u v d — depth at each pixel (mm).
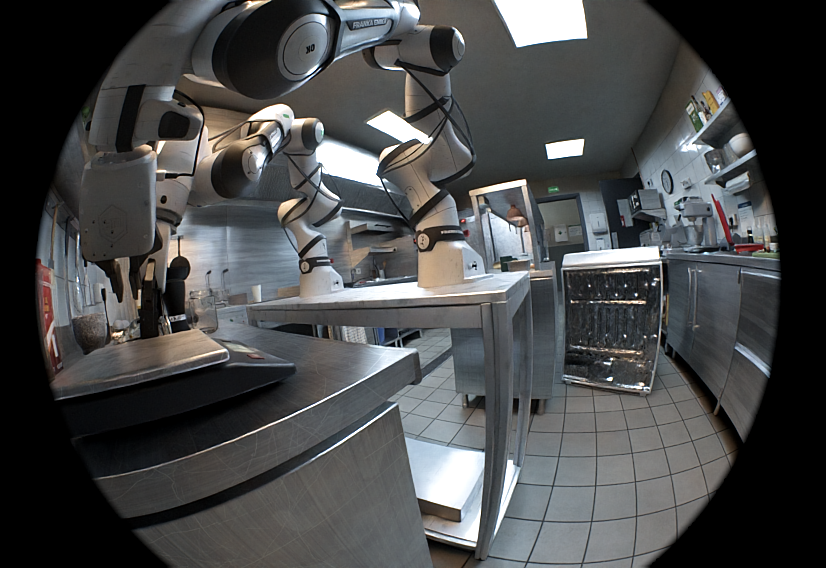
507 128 2246
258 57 85
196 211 1723
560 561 261
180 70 73
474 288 420
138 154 90
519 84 1431
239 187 309
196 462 66
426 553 220
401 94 1624
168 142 199
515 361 1291
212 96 962
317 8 79
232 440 89
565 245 5495
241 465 88
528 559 330
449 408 1571
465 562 396
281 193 2580
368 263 3808
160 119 81
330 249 3213
